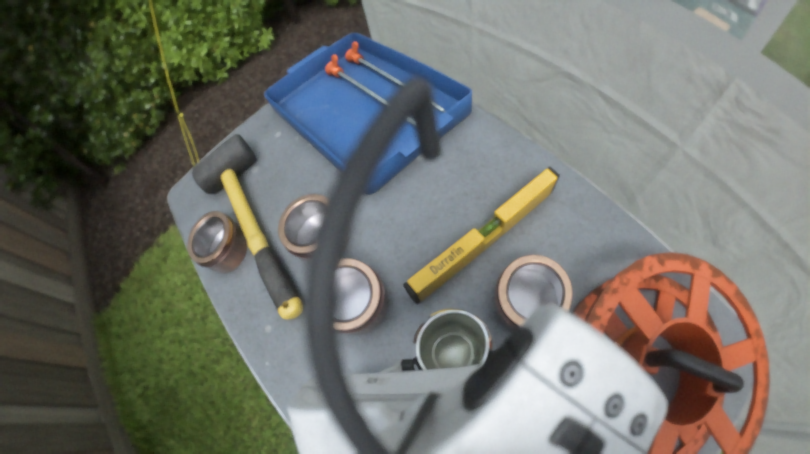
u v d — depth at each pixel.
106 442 0.828
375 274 0.337
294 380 0.348
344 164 0.053
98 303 1.301
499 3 0.420
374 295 0.327
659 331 0.240
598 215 0.375
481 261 0.376
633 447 0.075
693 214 0.395
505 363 0.092
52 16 1.038
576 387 0.079
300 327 0.374
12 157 0.998
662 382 0.279
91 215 1.607
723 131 0.275
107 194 1.652
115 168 1.595
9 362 0.644
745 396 0.243
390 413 0.149
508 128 0.449
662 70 0.296
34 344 0.791
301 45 1.866
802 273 0.255
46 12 0.991
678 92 0.298
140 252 1.385
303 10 2.120
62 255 1.266
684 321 0.238
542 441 0.076
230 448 0.947
